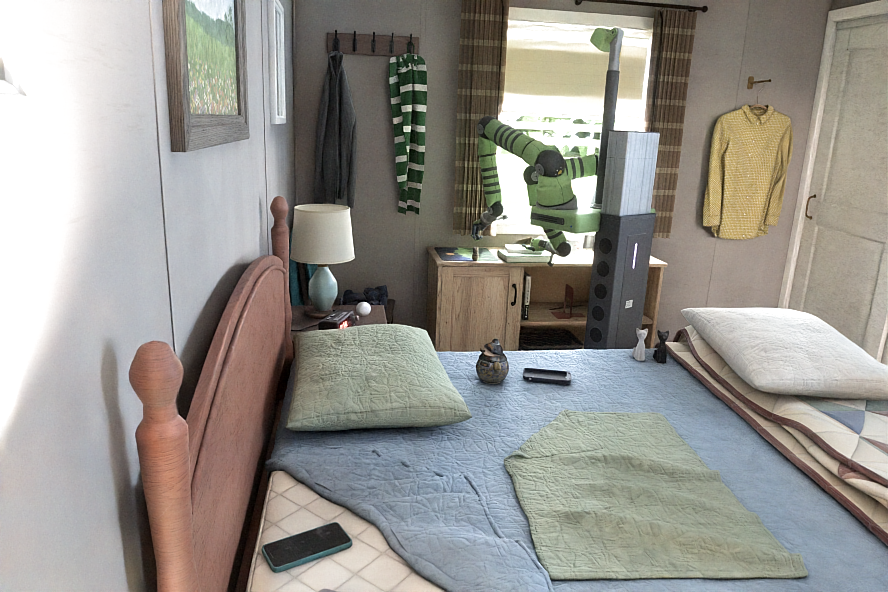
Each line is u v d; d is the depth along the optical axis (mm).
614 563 1150
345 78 3092
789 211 3741
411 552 1141
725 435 1669
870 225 3222
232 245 1495
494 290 3203
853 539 1246
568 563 1148
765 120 3443
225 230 1408
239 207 1592
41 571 543
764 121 3444
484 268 3156
